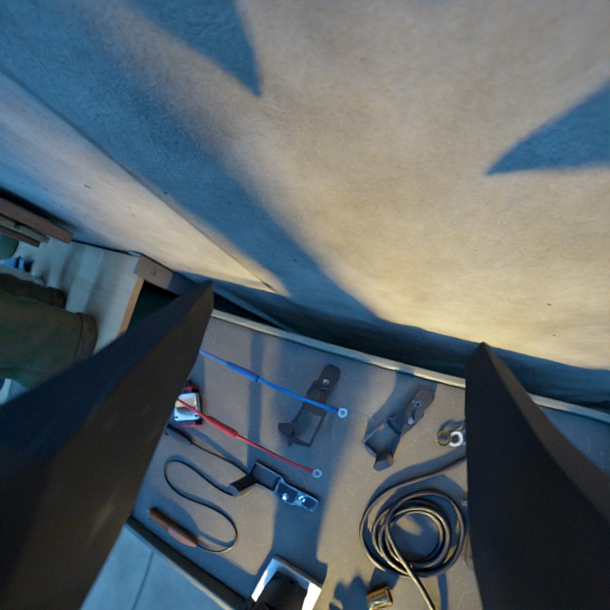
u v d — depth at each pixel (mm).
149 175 182
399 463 349
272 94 92
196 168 159
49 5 73
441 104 73
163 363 60
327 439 386
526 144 72
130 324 794
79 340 450
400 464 348
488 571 54
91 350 472
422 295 252
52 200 315
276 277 359
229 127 116
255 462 396
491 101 64
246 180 158
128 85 97
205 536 387
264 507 380
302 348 432
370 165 116
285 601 283
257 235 239
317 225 188
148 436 60
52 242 644
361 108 87
